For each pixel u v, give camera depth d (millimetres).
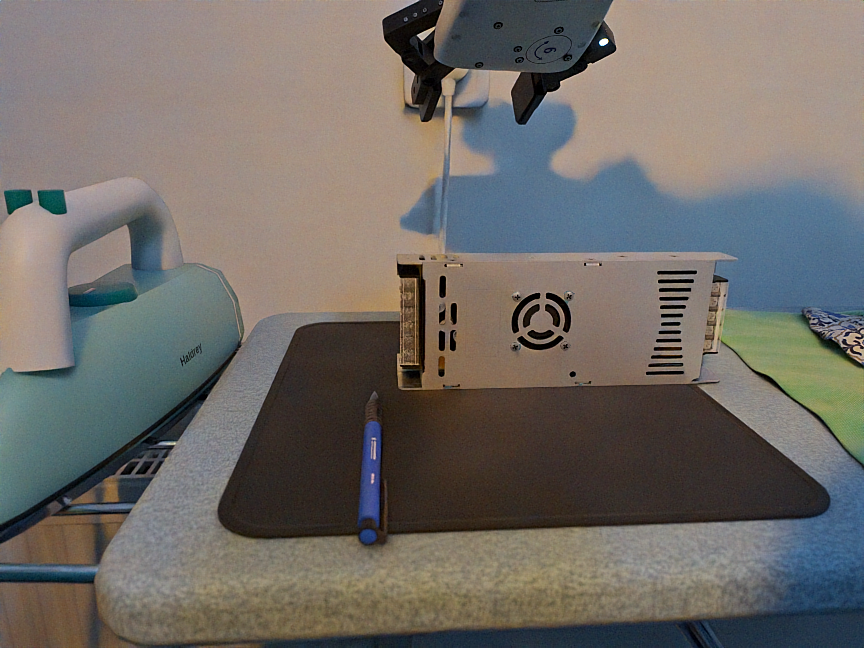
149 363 373
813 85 621
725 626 808
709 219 653
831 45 612
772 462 312
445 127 578
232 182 607
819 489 289
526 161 622
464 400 383
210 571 234
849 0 601
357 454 317
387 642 776
